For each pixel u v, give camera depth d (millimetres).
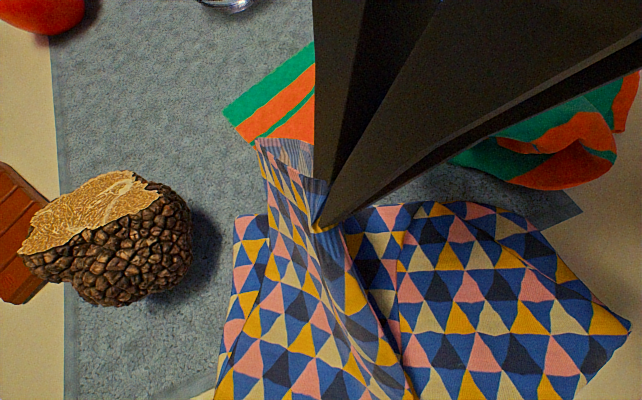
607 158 132
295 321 150
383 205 164
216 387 141
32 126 253
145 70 251
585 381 126
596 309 134
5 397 173
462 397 133
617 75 50
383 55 52
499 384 130
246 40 245
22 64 285
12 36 303
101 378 164
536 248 151
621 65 50
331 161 62
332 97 55
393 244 155
